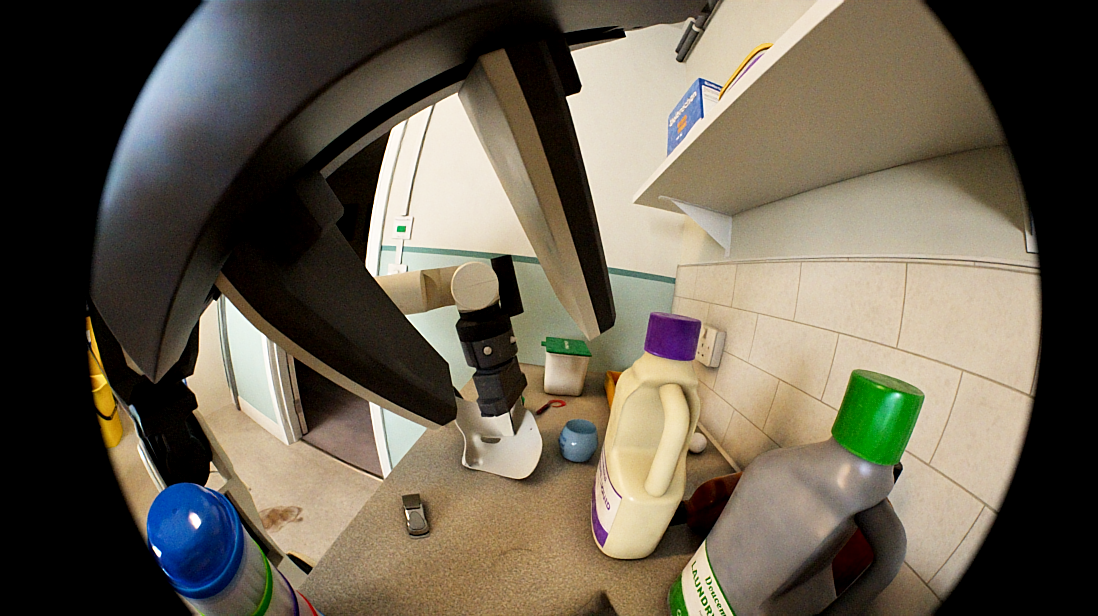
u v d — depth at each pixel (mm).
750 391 432
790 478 111
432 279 402
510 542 247
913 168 97
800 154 229
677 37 737
